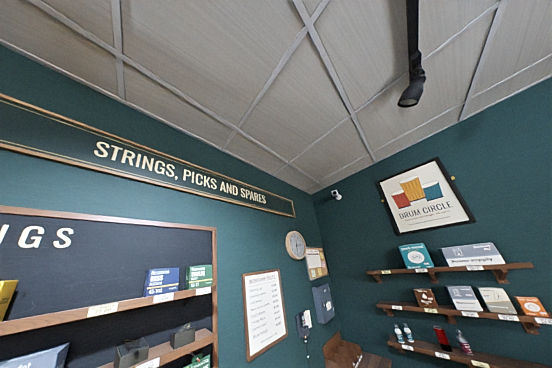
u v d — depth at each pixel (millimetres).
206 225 899
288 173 1600
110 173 642
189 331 565
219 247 913
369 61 728
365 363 1275
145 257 633
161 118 884
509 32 670
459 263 981
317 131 1110
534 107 913
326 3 541
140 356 468
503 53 747
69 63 613
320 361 1217
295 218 1656
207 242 849
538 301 786
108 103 730
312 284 1486
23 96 539
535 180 884
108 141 672
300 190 1976
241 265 982
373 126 1117
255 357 831
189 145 990
